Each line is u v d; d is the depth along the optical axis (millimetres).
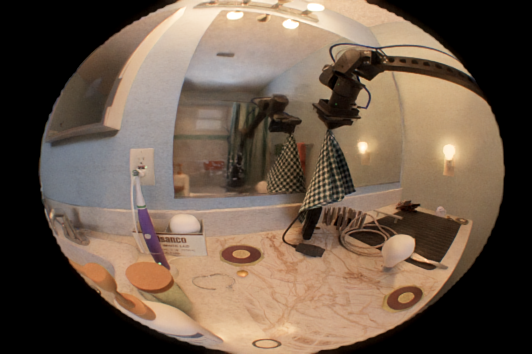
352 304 170
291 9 378
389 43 592
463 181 442
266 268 318
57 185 215
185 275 255
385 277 233
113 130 321
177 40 318
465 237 240
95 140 300
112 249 245
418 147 707
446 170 546
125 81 261
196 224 362
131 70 260
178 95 381
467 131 384
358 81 318
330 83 352
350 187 429
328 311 162
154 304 60
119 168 350
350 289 221
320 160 444
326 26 504
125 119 334
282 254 382
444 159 558
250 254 367
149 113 361
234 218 474
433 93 520
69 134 201
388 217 597
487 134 228
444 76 112
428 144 644
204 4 226
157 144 386
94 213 302
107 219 325
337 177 403
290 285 255
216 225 457
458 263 263
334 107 366
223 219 463
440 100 495
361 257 341
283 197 543
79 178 283
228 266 316
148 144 376
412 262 255
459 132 440
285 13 405
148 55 299
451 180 517
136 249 292
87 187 302
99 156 315
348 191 437
